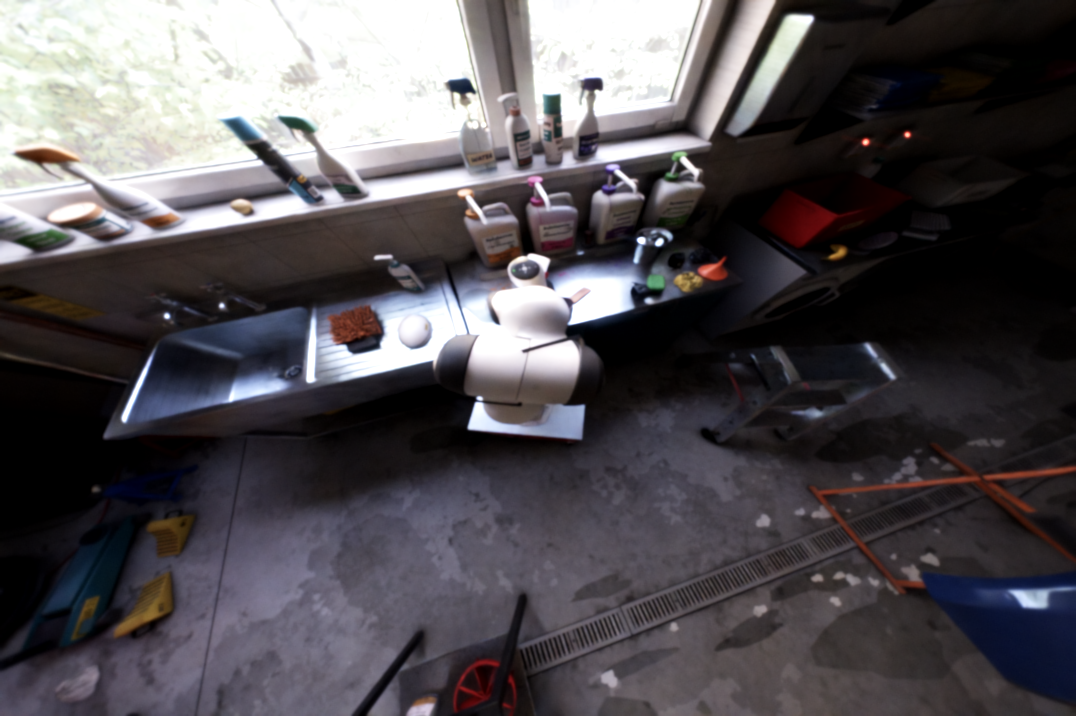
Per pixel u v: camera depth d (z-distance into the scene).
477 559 1.329
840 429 1.612
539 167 0.956
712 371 1.843
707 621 1.189
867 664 1.107
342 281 1.153
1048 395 1.686
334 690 1.112
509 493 1.480
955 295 2.138
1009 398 1.683
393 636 1.192
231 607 1.260
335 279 1.133
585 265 1.212
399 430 1.686
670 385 1.796
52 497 1.400
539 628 1.192
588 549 1.338
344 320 1.043
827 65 0.788
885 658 1.115
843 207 1.297
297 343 1.335
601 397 1.765
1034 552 1.282
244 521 1.446
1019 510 1.372
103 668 1.165
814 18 0.681
